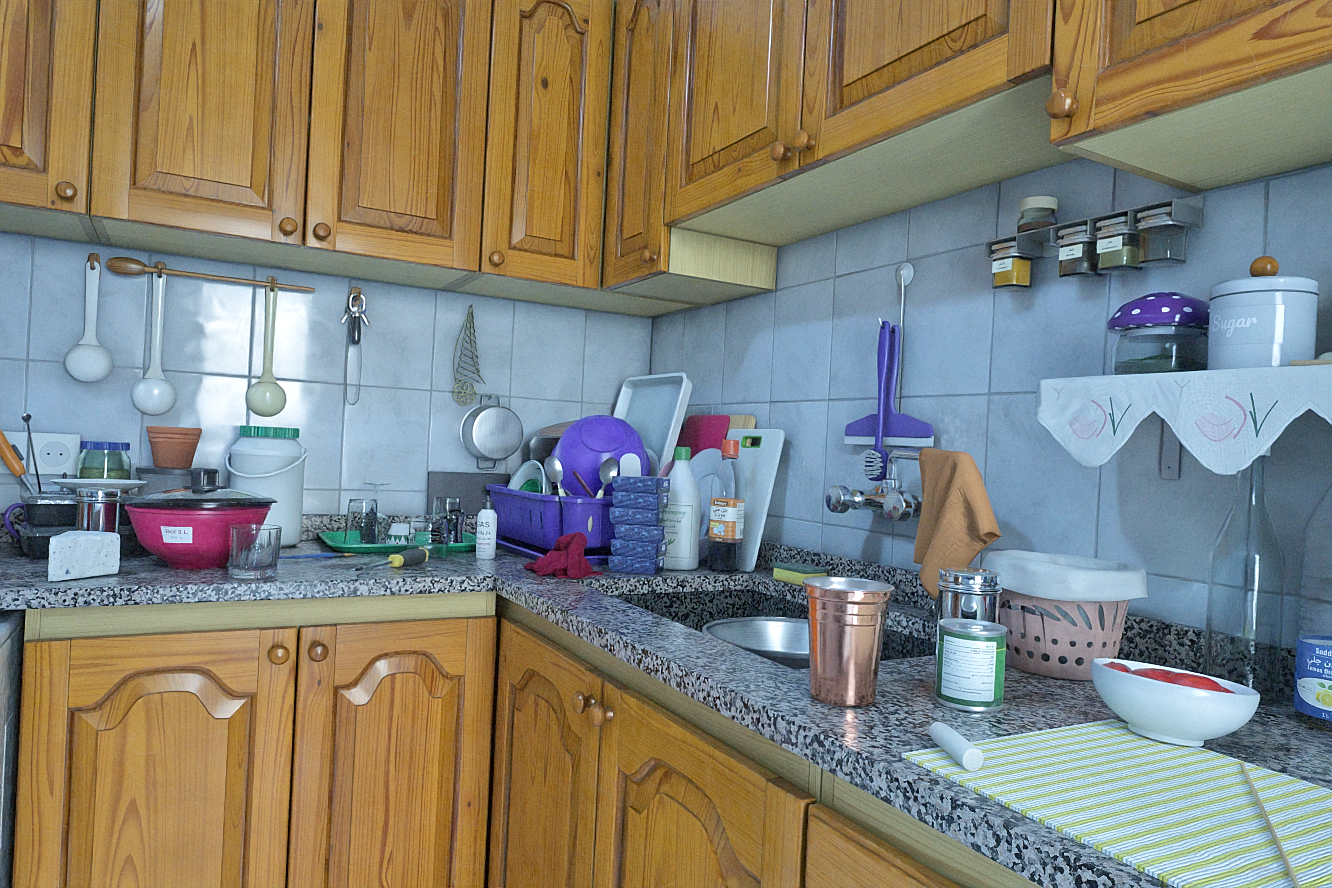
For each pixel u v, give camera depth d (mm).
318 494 2025
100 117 1553
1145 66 885
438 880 1607
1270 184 1051
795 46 1410
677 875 1037
